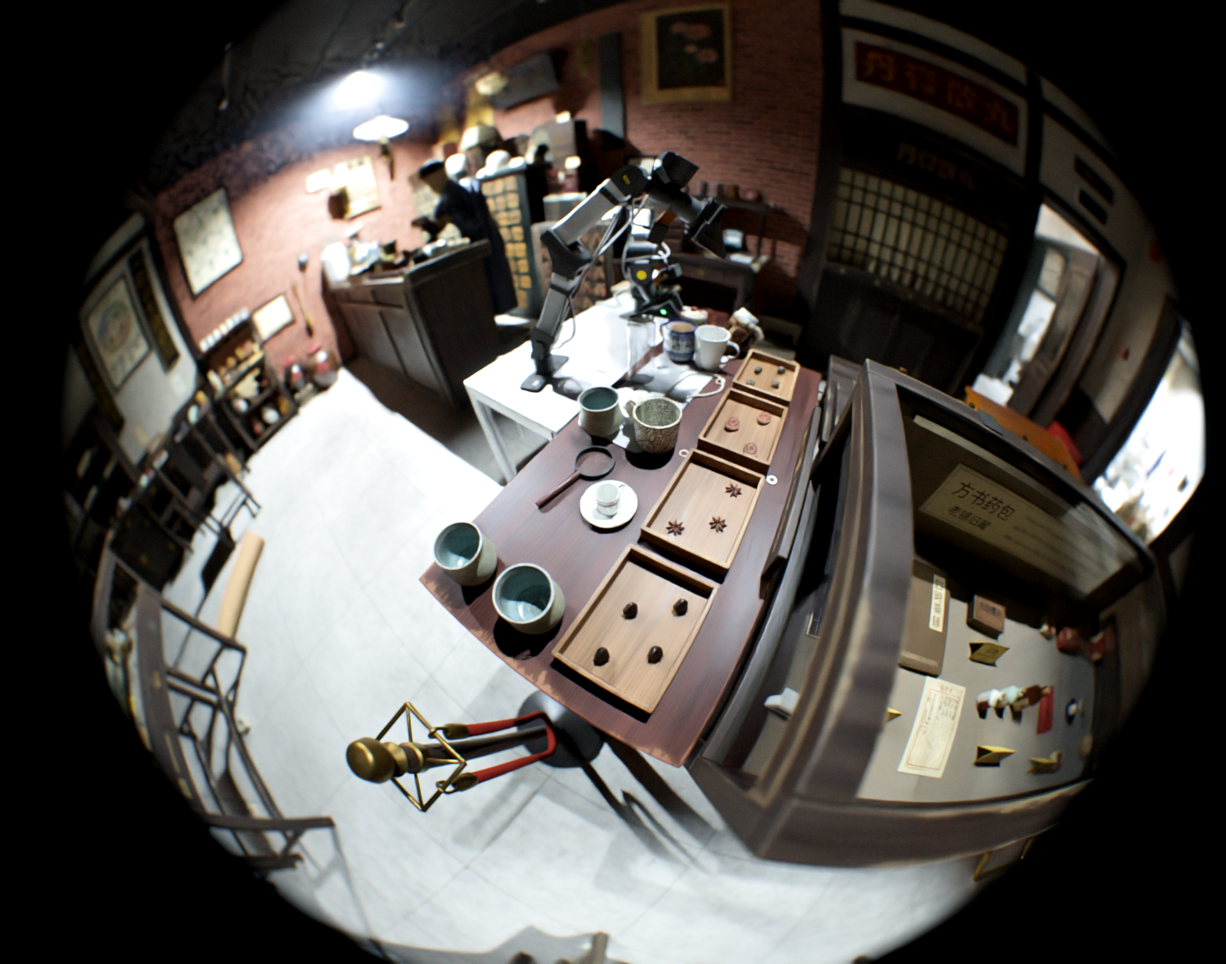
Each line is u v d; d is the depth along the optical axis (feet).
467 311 5.778
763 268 6.730
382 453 5.847
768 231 6.029
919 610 1.161
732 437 2.169
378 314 5.860
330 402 7.543
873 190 3.999
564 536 1.698
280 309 5.947
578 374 3.135
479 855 1.288
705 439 2.041
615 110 5.216
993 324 3.888
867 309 5.771
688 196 1.731
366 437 6.246
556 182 6.438
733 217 6.215
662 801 2.051
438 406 6.902
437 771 2.071
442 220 5.037
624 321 3.999
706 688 1.127
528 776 2.234
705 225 1.755
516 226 7.514
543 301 9.017
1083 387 2.368
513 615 1.329
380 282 4.693
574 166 5.917
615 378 3.063
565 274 2.232
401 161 7.016
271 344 6.102
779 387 2.583
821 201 4.875
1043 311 5.437
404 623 3.453
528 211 6.996
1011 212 2.065
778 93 3.502
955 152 2.115
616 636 1.302
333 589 3.618
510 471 4.188
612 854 1.524
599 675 1.173
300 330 6.986
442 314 5.296
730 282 6.189
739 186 5.412
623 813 1.948
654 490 1.903
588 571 1.554
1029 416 4.944
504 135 6.802
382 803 1.467
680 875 1.257
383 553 4.211
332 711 2.221
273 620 2.894
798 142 4.178
